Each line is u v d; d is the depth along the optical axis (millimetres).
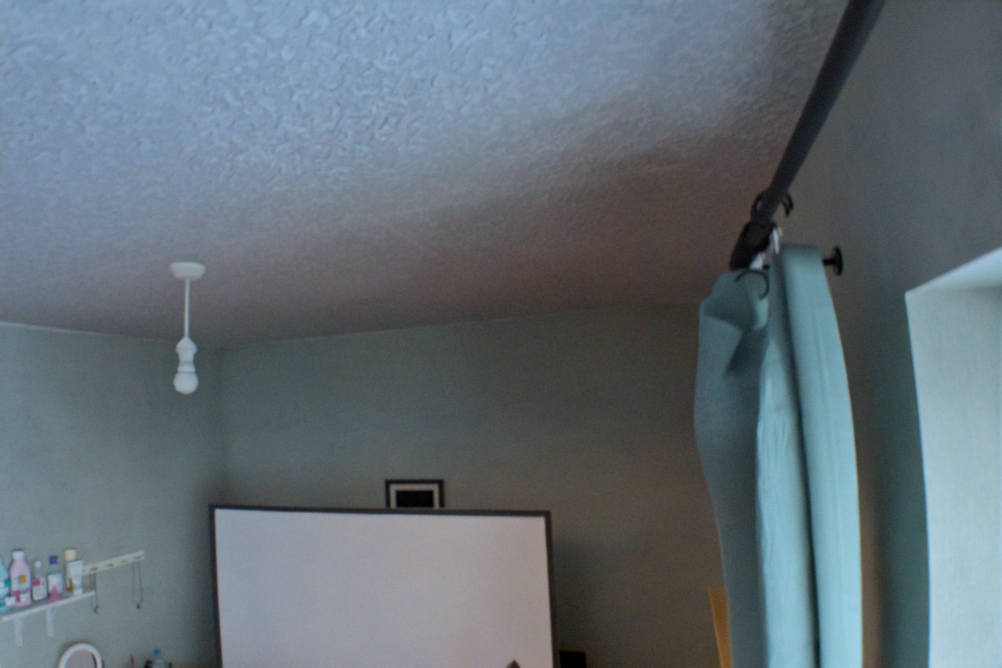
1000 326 538
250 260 1407
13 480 1960
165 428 2698
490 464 2556
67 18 493
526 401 2531
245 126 747
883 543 680
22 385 2037
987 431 534
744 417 600
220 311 2062
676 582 2255
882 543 684
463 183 992
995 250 390
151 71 601
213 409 3016
